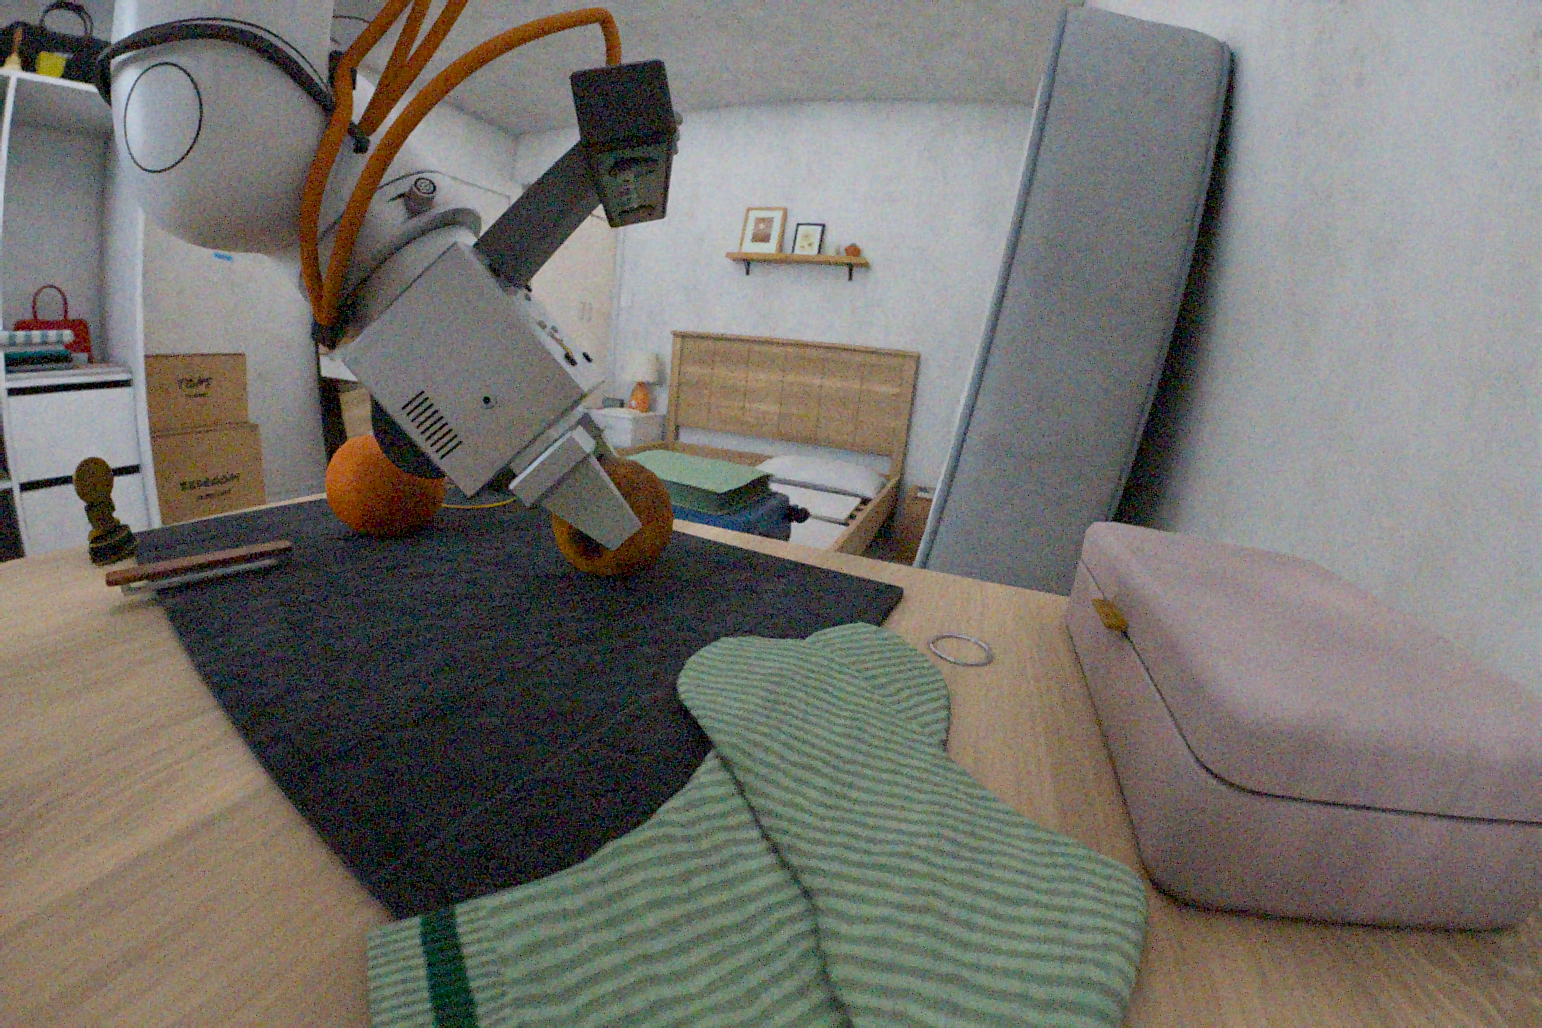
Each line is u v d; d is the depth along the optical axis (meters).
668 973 0.081
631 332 3.406
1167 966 0.086
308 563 0.220
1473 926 0.073
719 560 0.295
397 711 0.139
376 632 0.177
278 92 0.115
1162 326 0.544
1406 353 0.241
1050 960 0.078
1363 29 0.246
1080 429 0.594
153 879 0.071
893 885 0.098
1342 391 0.305
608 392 3.526
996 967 0.078
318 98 0.126
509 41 0.140
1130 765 0.135
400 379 0.175
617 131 0.152
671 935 0.089
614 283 3.369
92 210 1.355
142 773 0.094
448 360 0.178
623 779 0.131
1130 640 0.163
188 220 0.117
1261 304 0.433
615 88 0.148
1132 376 0.564
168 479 1.608
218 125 0.107
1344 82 0.281
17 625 0.124
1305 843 0.087
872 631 0.222
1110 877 0.099
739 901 0.099
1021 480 0.628
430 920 0.079
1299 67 0.340
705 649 0.193
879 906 0.093
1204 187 0.498
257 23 0.101
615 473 0.235
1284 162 0.383
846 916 0.091
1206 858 0.096
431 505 0.272
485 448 0.189
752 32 2.134
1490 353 0.176
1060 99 0.528
